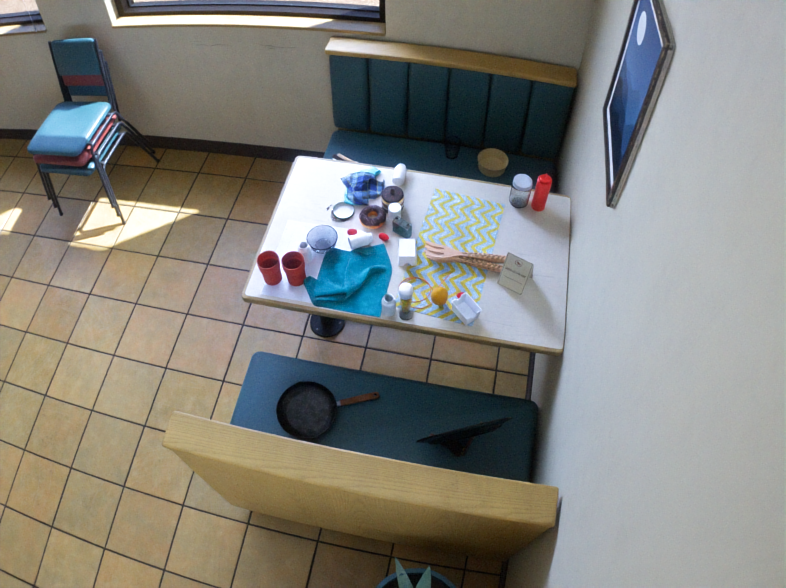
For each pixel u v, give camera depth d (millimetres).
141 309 3021
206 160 3564
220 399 2760
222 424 1726
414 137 3091
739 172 776
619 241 1490
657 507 889
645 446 1021
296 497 1904
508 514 1579
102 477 2549
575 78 2524
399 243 2211
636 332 1218
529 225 2315
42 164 3002
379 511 1816
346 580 2332
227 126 3387
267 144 3460
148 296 3061
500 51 2607
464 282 2181
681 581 716
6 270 3176
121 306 3032
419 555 2384
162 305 3031
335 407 2220
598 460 1322
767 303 649
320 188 2427
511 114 2732
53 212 3396
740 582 558
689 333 910
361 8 2704
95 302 3047
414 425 2209
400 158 2902
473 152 2920
